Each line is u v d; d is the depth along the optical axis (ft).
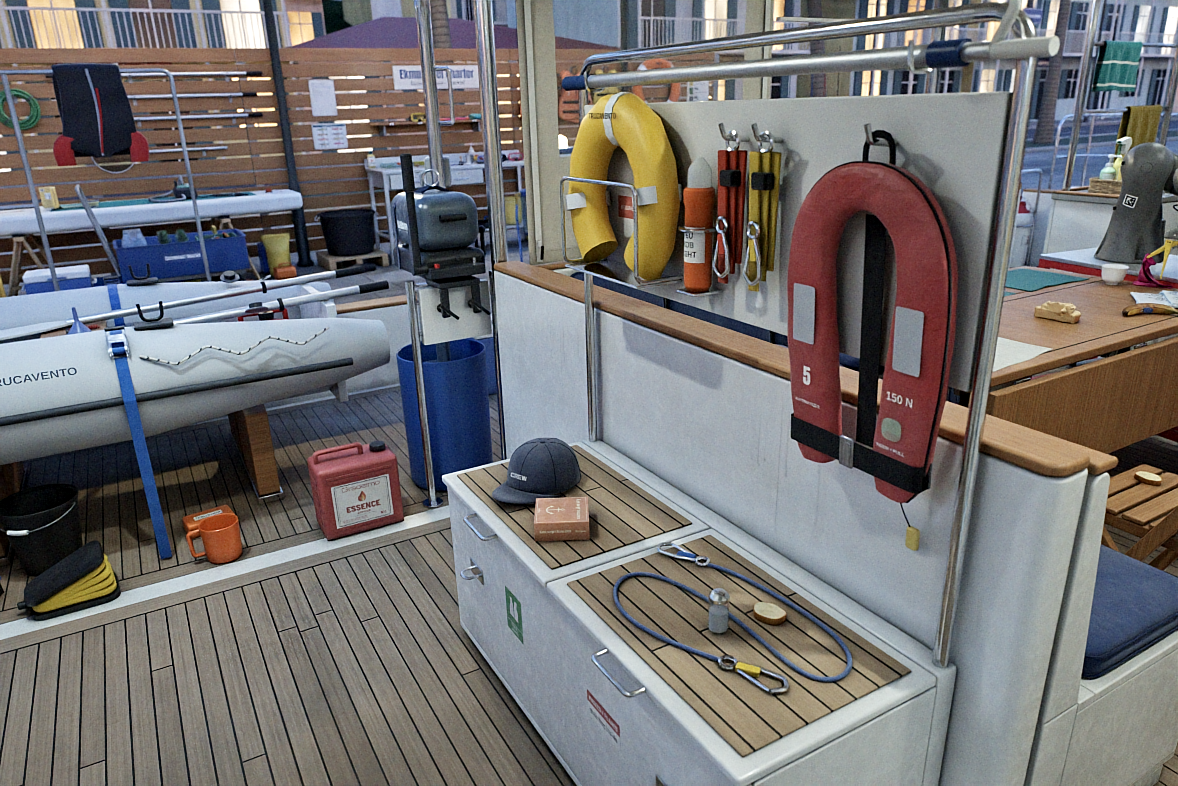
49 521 8.485
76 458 11.722
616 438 7.349
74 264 23.323
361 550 9.019
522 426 9.230
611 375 7.203
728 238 5.081
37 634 7.699
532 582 5.649
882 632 4.724
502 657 6.577
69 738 6.382
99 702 6.772
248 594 8.251
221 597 8.213
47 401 8.109
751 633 4.699
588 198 6.215
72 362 8.272
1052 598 4.046
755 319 5.196
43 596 7.851
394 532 9.384
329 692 6.815
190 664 7.215
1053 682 4.340
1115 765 5.142
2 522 8.407
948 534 4.336
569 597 5.160
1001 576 4.097
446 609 7.904
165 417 8.785
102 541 9.381
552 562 5.532
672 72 5.188
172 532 9.540
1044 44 3.154
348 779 5.915
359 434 12.278
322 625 7.714
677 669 4.447
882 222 3.928
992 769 4.392
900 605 4.735
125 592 8.357
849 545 5.008
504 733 6.309
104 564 8.159
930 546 4.458
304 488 10.559
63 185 22.654
